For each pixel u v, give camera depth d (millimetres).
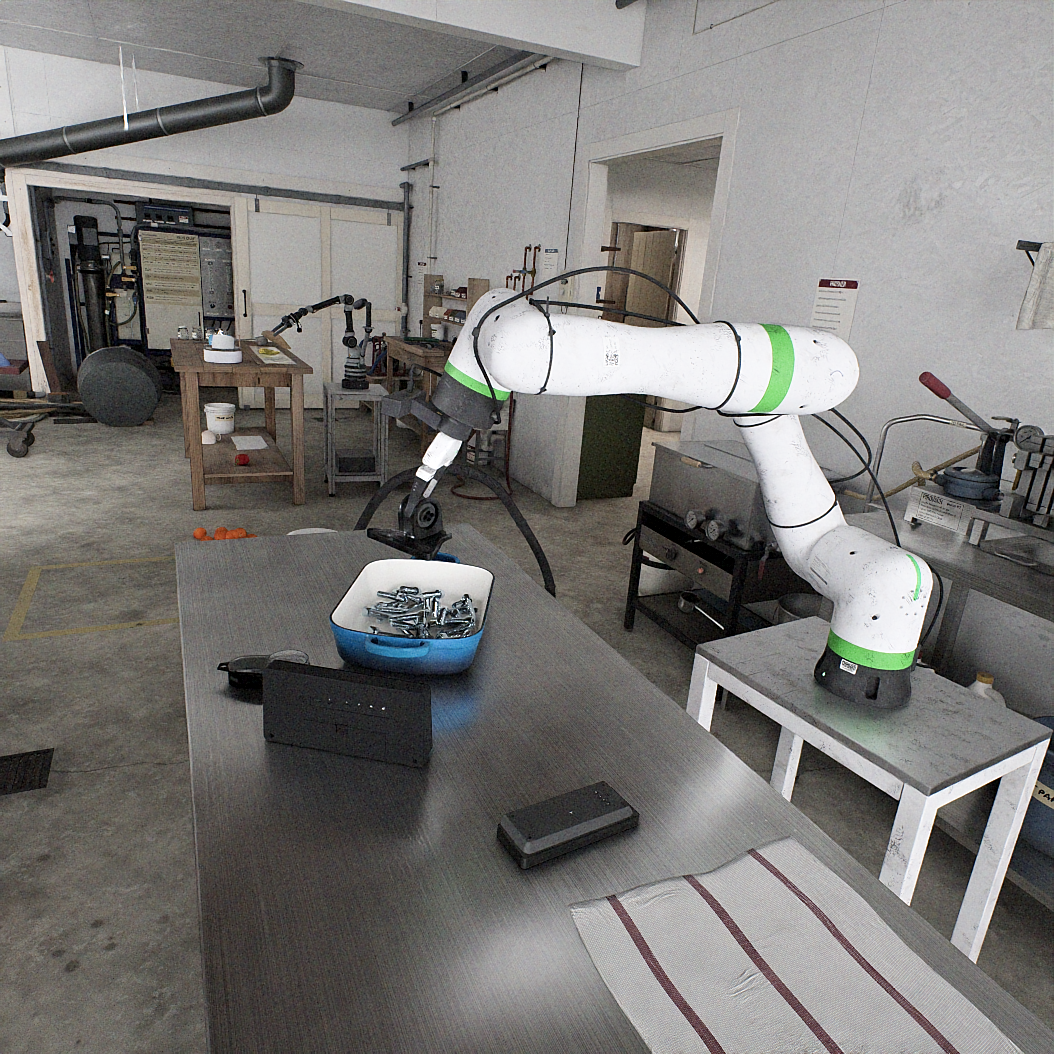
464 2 3543
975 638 2508
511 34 3671
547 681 1187
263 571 1522
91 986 1576
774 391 1033
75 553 3764
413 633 1298
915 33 2563
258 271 7303
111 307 8153
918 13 2549
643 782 962
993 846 1292
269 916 725
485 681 1173
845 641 1265
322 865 791
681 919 757
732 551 2691
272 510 4632
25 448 5331
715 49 3453
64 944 1666
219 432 5520
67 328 8628
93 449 5703
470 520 4730
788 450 1295
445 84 6174
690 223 7512
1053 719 1959
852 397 2890
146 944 1679
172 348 4903
